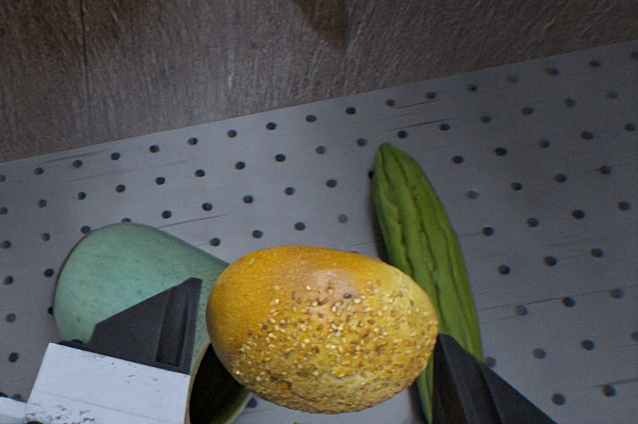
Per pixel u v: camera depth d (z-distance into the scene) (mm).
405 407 434
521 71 526
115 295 399
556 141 498
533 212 477
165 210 515
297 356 268
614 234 464
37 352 480
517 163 494
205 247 498
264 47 495
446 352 278
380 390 275
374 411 435
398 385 275
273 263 267
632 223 465
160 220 511
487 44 514
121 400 231
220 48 492
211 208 515
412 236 439
